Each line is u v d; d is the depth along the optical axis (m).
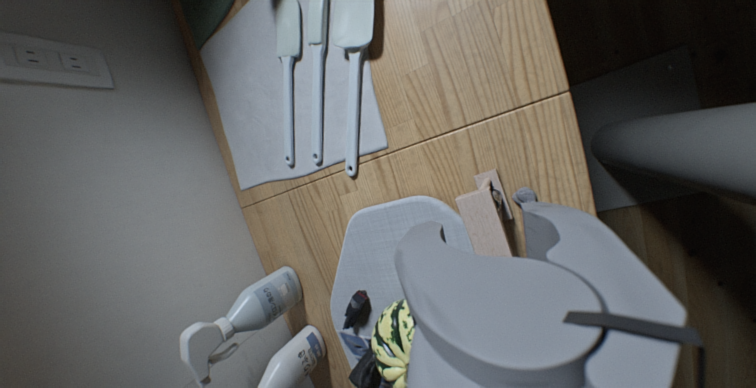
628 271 0.060
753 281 0.731
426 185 0.308
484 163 0.270
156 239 0.376
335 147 0.356
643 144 0.507
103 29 0.362
